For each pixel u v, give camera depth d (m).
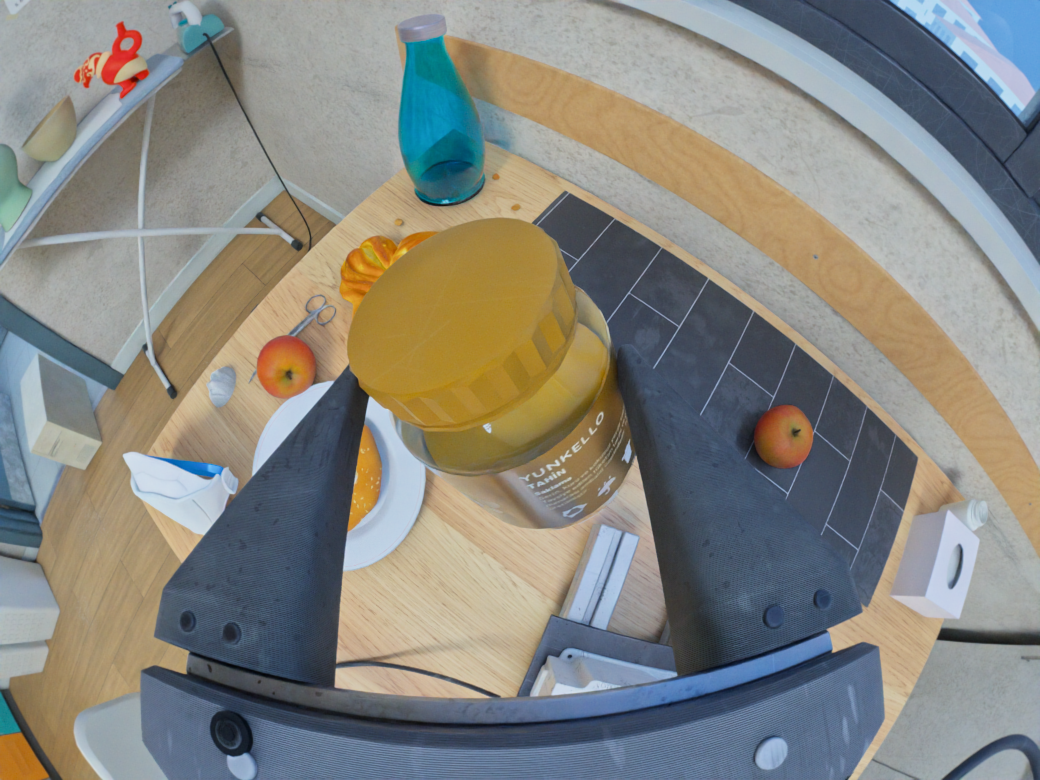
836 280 0.402
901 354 0.392
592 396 0.133
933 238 0.270
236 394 0.445
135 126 0.755
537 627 0.374
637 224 0.537
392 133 0.757
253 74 0.839
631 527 0.410
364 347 0.105
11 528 0.736
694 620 0.068
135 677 0.812
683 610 0.073
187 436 0.424
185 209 1.141
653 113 0.401
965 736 0.339
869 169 0.281
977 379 0.307
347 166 1.006
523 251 0.104
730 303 0.498
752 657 0.063
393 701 0.060
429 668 0.355
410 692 0.345
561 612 0.372
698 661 0.063
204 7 0.626
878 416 0.454
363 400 0.117
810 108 0.280
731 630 0.061
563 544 0.404
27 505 0.906
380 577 0.386
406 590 0.383
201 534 0.386
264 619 0.061
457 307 0.100
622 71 0.384
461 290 0.104
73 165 0.471
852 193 0.316
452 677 0.322
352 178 1.051
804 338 0.490
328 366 0.460
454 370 0.089
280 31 0.615
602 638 0.331
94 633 0.837
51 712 0.575
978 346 0.291
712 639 0.062
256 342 0.469
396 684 0.347
